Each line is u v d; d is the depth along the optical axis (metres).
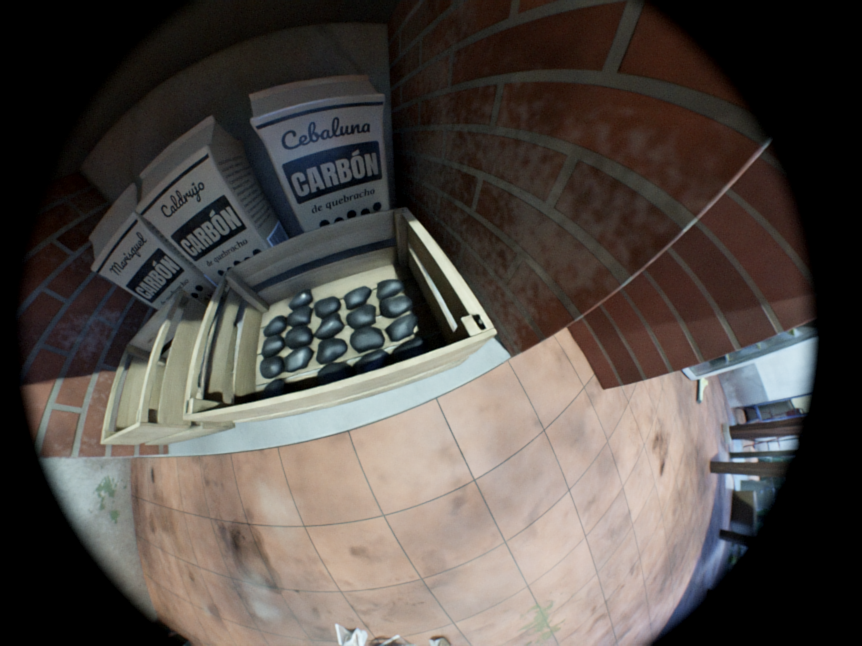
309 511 0.170
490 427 0.276
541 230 0.154
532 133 0.089
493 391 0.314
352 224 0.281
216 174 0.119
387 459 0.248
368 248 0.467
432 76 0.111
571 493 0.169
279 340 0.277
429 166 0.296
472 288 0.362
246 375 0.231
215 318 0.244
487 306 0.331
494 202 0.201
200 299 0.294
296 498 0.181
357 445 0.258
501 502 0.191
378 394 0.259
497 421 0.282
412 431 0.277
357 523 0.171
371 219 0.287
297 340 0.273
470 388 0.318
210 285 0.300
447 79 0.102
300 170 0.222
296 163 0.205
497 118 0.106
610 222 0.076
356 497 0.202
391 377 0.153
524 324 0.244
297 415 0.237
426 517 0.185
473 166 0.194
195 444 0.146
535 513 0.163
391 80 0.181
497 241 0.235
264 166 0.276
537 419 0.275
